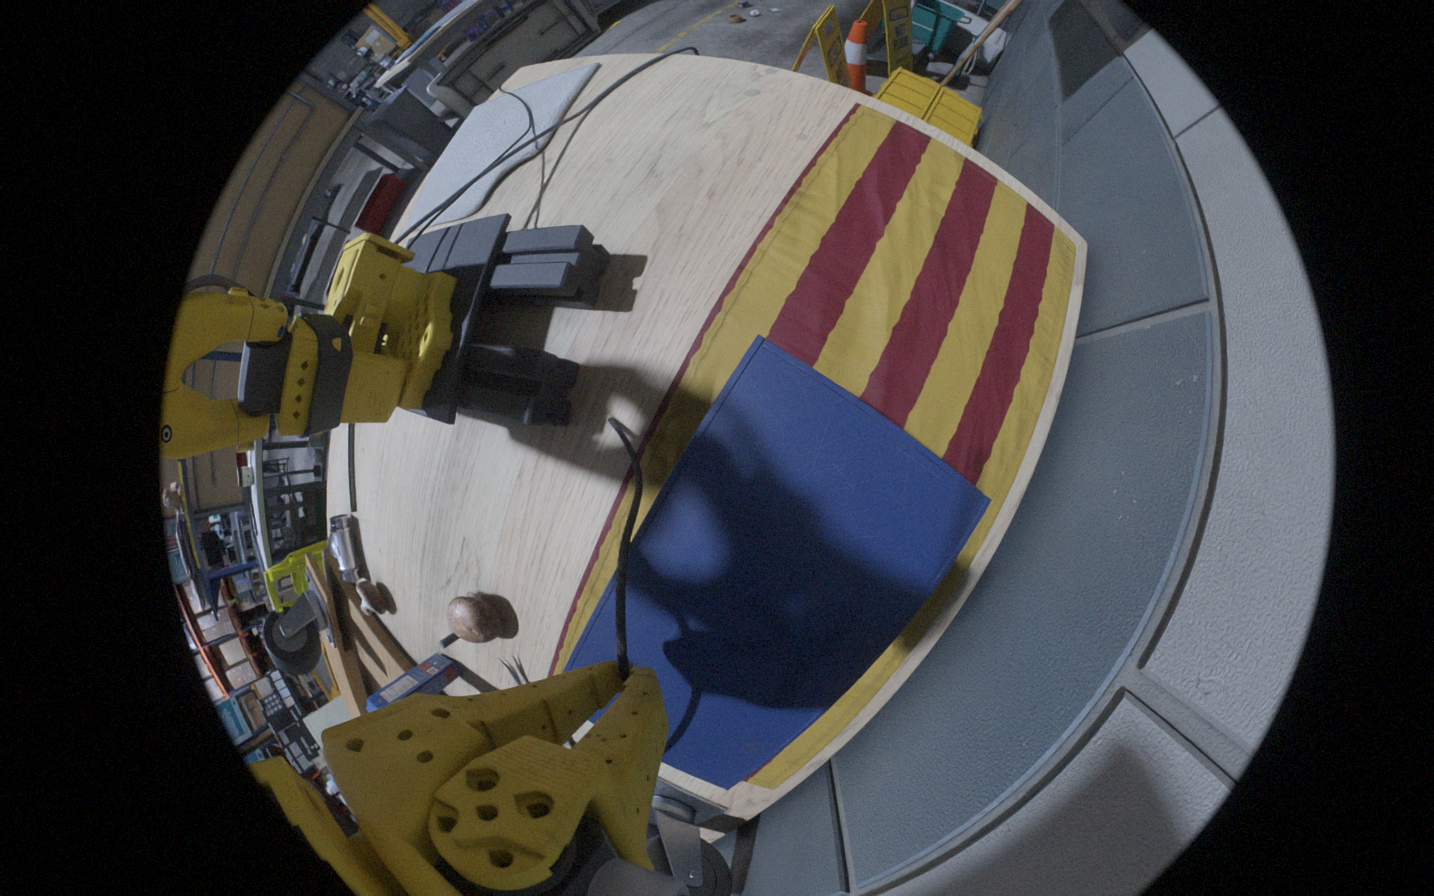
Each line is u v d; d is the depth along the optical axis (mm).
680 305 184
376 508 215
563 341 190
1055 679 96
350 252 75
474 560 206
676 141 176
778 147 172
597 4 772
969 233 167
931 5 526
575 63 171
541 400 159
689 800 206
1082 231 175
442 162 182
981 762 100
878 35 876
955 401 176
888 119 163
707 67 167
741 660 115
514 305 190
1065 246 159
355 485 218
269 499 1084
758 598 113
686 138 175
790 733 116
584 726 210
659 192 179
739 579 112
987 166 160
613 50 982
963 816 82
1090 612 97
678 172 178
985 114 711
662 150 177
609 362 188
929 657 197
